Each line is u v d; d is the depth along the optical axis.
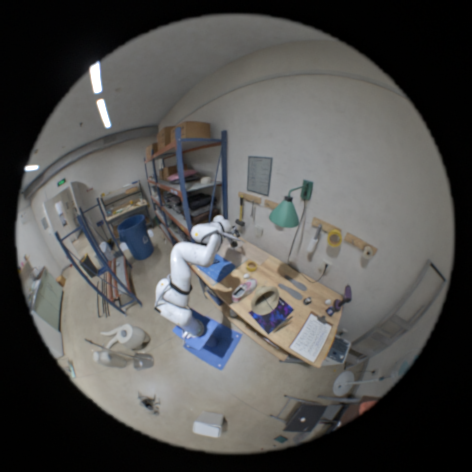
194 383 0.600
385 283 0.407
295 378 0.608
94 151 1.192
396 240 0.320
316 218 0.744
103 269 1.667
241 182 1.123
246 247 1.296
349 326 0.708
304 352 0.446
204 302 1.524
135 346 0.667
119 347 0.660
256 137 0.796
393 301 0.320
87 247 2.140
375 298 0.481
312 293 0.813
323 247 0.790
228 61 0.387
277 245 1.124
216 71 0.544
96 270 1.561
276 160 0.789
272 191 0.936
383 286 0.422
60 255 0.992
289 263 1.096
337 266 0.737
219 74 0.562
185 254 0.466
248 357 0.920
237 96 0.660
